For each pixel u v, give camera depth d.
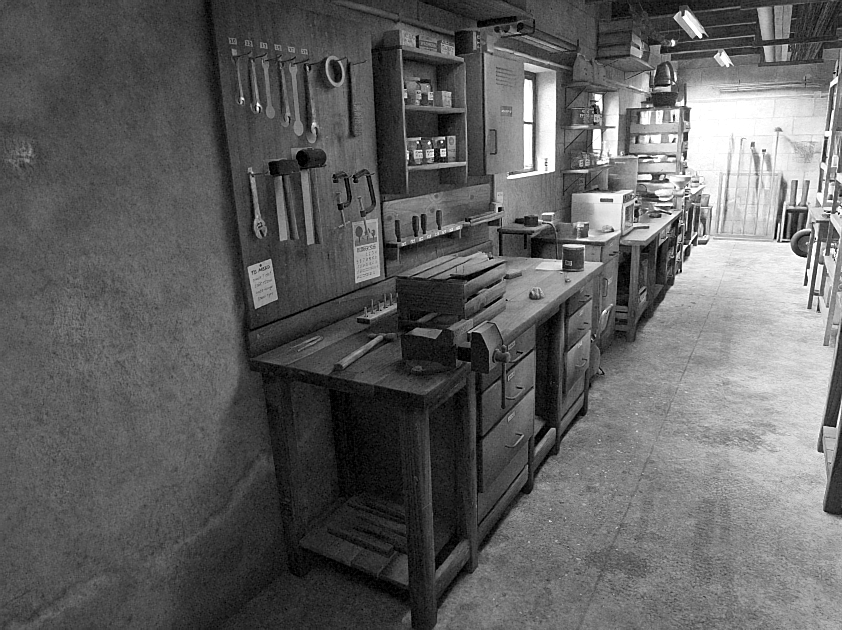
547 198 4.217
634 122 6.266
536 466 2.671
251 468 1.977
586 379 3.244
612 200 4.268
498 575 2.117
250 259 1.823
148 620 1.676
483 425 2.005
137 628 1.645
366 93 2.224
